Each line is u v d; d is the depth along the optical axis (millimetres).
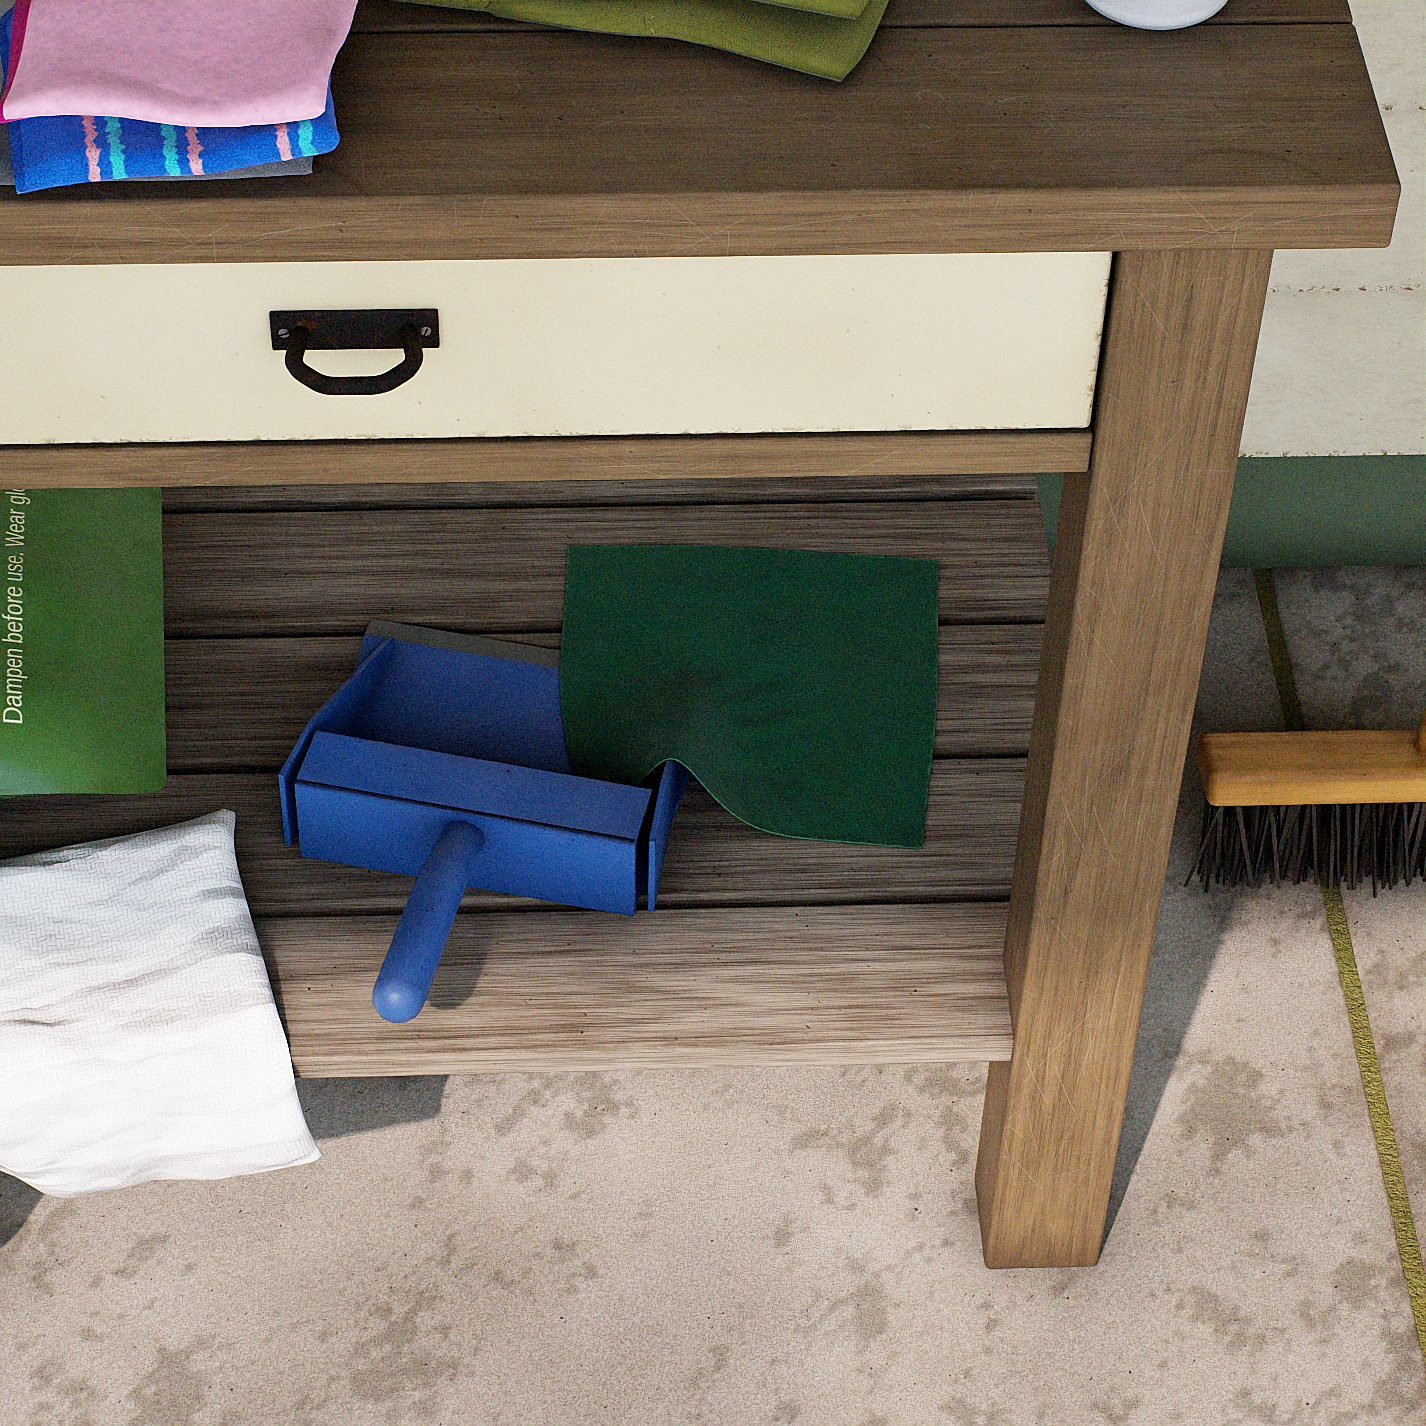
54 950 2042
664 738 2123
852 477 2345
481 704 2192
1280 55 1599
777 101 1567
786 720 2190
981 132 1555
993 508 2327
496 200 1518
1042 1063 2032
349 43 1590
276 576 2269
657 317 1627
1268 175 1539
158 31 1540
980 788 2157
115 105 1497
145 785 2066
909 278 1617
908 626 2248
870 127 1556
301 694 2198
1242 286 1622
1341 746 2351
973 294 1626
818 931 2076
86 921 2051
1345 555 2604
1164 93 1577
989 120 1561
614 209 1524
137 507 2222
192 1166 2039
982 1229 2186
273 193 1515
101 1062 1998
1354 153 1551
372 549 2288
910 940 2073
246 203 1513
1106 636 1783
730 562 2285
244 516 2306
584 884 2069
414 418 1664
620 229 1532
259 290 1605
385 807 2058
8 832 2115
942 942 2073
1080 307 1634
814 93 1572
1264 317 2437
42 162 1494
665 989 2044
